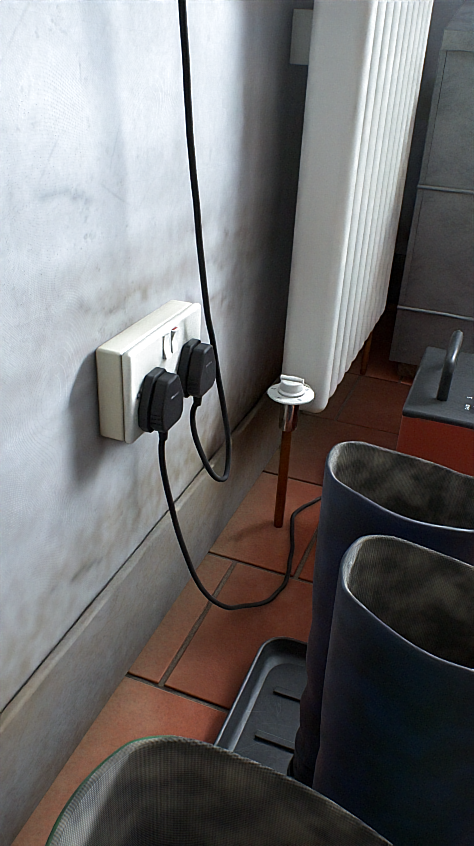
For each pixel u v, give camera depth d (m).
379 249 1.138
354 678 0.365
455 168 1.262
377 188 1.001
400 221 1.846
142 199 0.588
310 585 0.899
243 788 0.241
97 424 0.604
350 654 0.361
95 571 0.661
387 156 1.023
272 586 0.894
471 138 1.230
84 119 0.483
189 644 0.801
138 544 0.743
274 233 0.968
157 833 0.257
